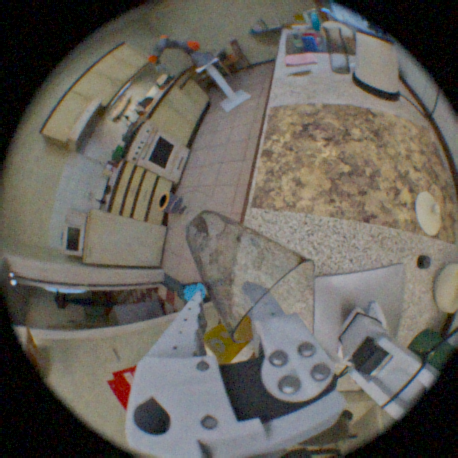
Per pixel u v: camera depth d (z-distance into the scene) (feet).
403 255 0.494
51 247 2.422
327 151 0.815
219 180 5.174
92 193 4.016
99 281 3.286
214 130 5.971
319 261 0.766
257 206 1.010
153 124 4.262
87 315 5.529
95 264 3.655
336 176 0.773
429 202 0.359
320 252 0.772
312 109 0.894
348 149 0.738
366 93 0.617
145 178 4.725
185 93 4.893
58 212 2.671
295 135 0.946
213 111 6.465
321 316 0.657
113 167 3.984
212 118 6.317
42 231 1.978
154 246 5.531
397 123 0.489
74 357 0.518
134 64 2.367
